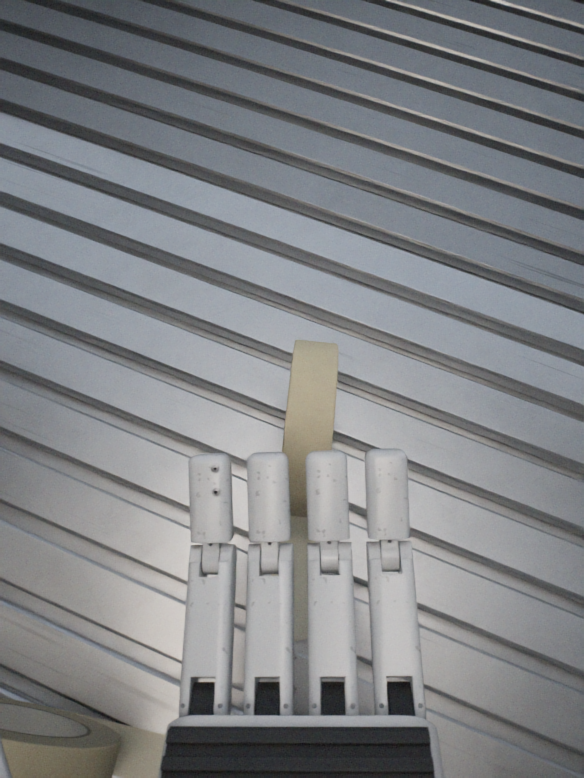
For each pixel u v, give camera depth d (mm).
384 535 206
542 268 399
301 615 317
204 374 366
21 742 222
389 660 191
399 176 424
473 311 387
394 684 192
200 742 171
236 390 363
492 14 488
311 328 379
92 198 412
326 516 208
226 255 397
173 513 347
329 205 414
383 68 466
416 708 185
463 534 334
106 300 383
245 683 193
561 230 411
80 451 347
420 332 380
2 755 170
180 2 485
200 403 359
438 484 356
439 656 311
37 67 456
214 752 170
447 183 423
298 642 323
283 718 178
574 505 341
